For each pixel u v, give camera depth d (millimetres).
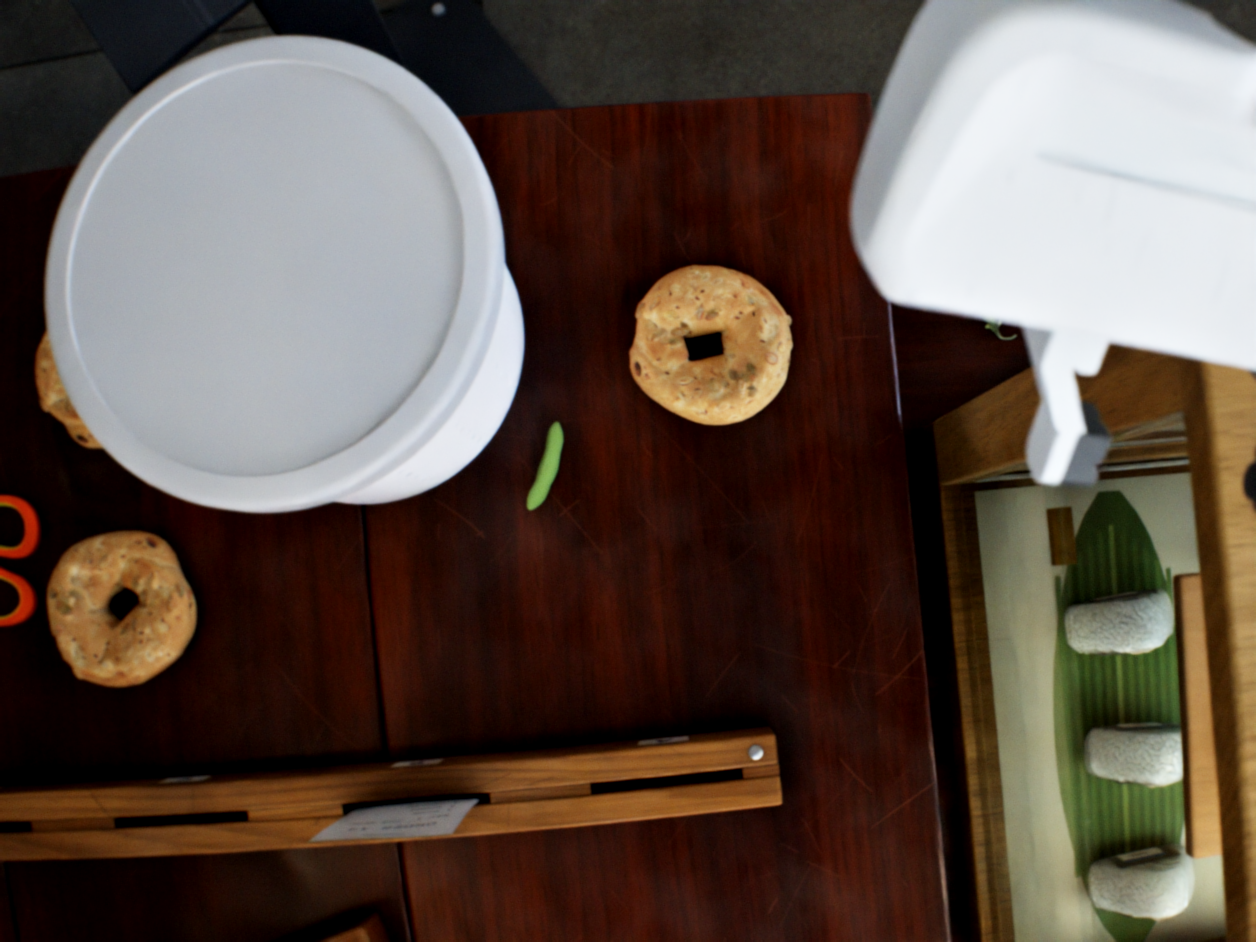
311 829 620
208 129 476
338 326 483
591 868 680
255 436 474
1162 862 793
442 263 491
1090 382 519
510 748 676
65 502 637
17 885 617
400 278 488
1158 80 234
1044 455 309
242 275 476
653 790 654
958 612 827
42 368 611
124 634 615
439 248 491
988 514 833
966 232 257
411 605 671
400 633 669
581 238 698
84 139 1614
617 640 690
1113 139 252
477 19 1717
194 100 475
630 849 685
